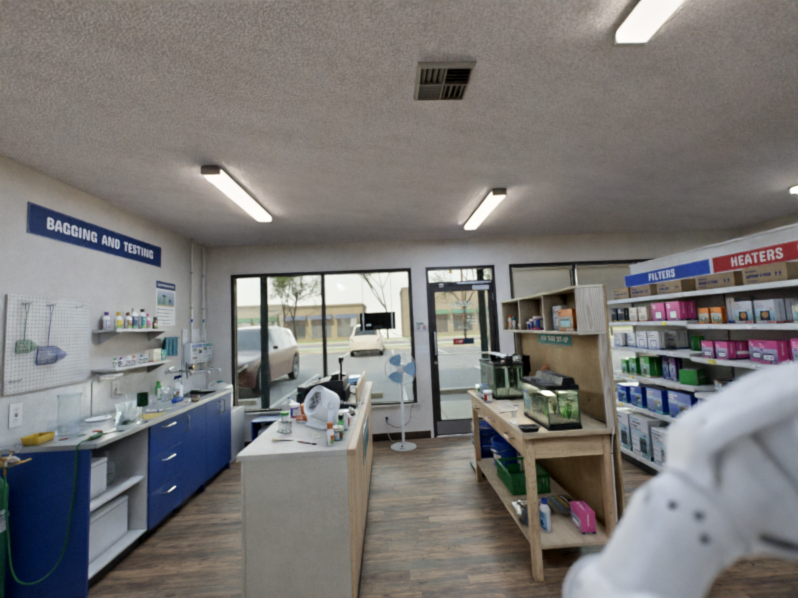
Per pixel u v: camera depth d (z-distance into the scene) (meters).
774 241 2.710
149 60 1.612
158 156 2.473
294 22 1.448
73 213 2.897
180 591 2.223
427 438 4.982
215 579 2.317
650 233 5.409
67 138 2.202
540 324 2.991
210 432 3.772
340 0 1.361
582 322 2.280
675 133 2.487
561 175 3.127
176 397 3.716
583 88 1.951
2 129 2.079
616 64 1.777
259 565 1.884
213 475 3.931
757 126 2.444
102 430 2.451
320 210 3.752
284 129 2.214
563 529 2.339
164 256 4.077
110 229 3.284
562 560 2.345
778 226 4.952
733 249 3.029
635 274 4.076
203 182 2.929
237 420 4.637
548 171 3.029
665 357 3.467
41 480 2.247
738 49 1.712
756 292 2.812
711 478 0.364
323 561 1.900
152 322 3.655
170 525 3.004
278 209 3.662
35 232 2.566
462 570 2.294
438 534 2.698
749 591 2.015
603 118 2.256
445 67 1.714
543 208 4.036
